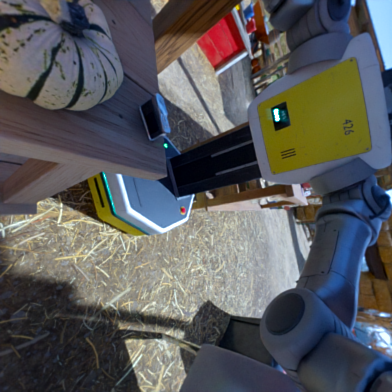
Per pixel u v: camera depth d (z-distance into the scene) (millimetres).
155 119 249
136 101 261
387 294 6777
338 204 400
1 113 142
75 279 737
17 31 109
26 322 611
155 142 278
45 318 649
